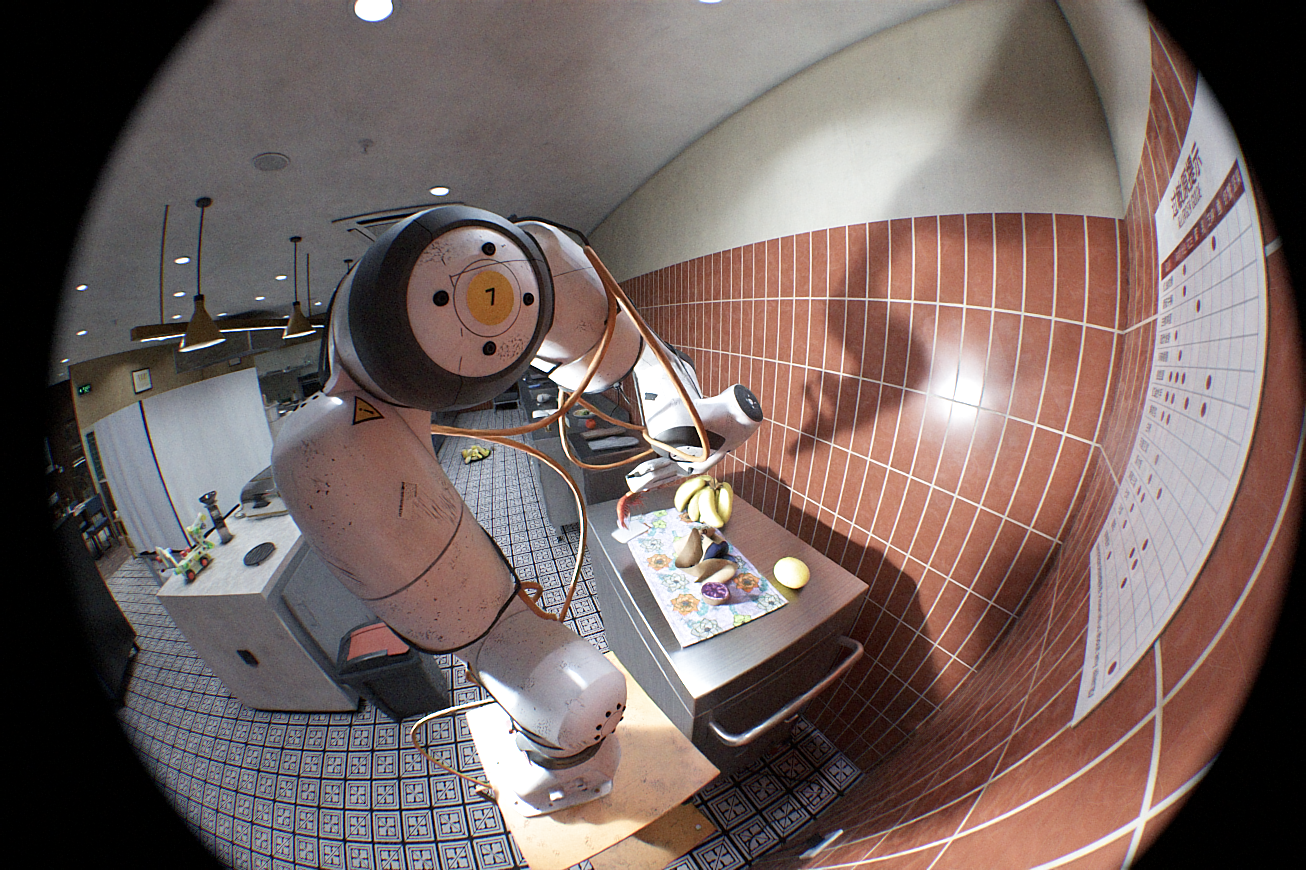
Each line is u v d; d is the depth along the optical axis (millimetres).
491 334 124
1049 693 122
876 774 589
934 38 289
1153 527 78
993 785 93
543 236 203
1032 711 129
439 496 169
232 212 479
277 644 547
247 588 494
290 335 1306
